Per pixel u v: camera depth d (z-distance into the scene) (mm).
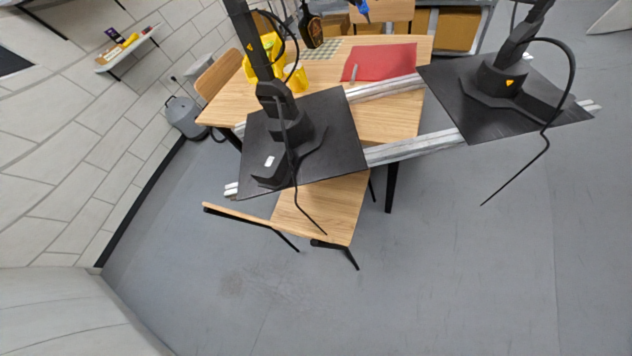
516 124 450
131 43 1308
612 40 1467
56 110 1140
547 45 1613
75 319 918
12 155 1051
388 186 888
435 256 1047
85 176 1339
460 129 480
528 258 922
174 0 1569
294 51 963
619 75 1290
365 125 614
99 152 1391
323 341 973
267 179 481
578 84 1333
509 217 1039
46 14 1058
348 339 955
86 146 1308
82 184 1331
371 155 508
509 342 786
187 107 1719
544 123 424
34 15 1032
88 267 1436
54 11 1075
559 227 944
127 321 1075
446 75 582
